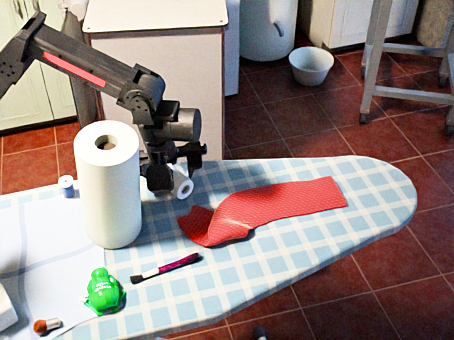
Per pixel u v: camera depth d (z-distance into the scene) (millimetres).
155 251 1012
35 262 1016
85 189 946
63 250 1032
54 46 936
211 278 957
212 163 1176
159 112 966
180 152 1054
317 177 1117
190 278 961
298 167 1144
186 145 1072
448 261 1883
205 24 1638
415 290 1811
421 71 2720
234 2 2373
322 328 1738
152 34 1684
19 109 2489
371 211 1038
